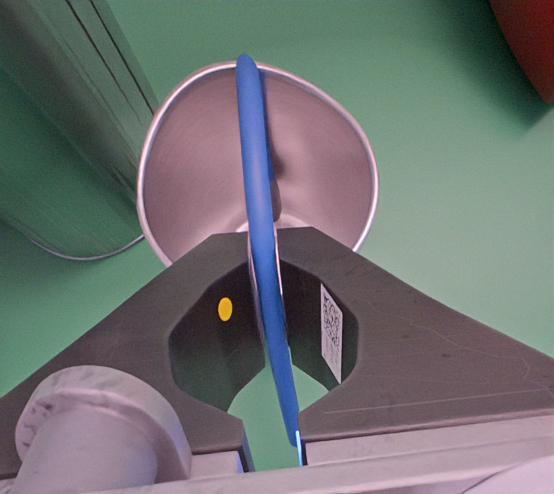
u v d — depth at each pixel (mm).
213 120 136
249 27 190
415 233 208
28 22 116
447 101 202
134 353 65
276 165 167
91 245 179
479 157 207
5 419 55
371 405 57
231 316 92
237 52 190
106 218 165
